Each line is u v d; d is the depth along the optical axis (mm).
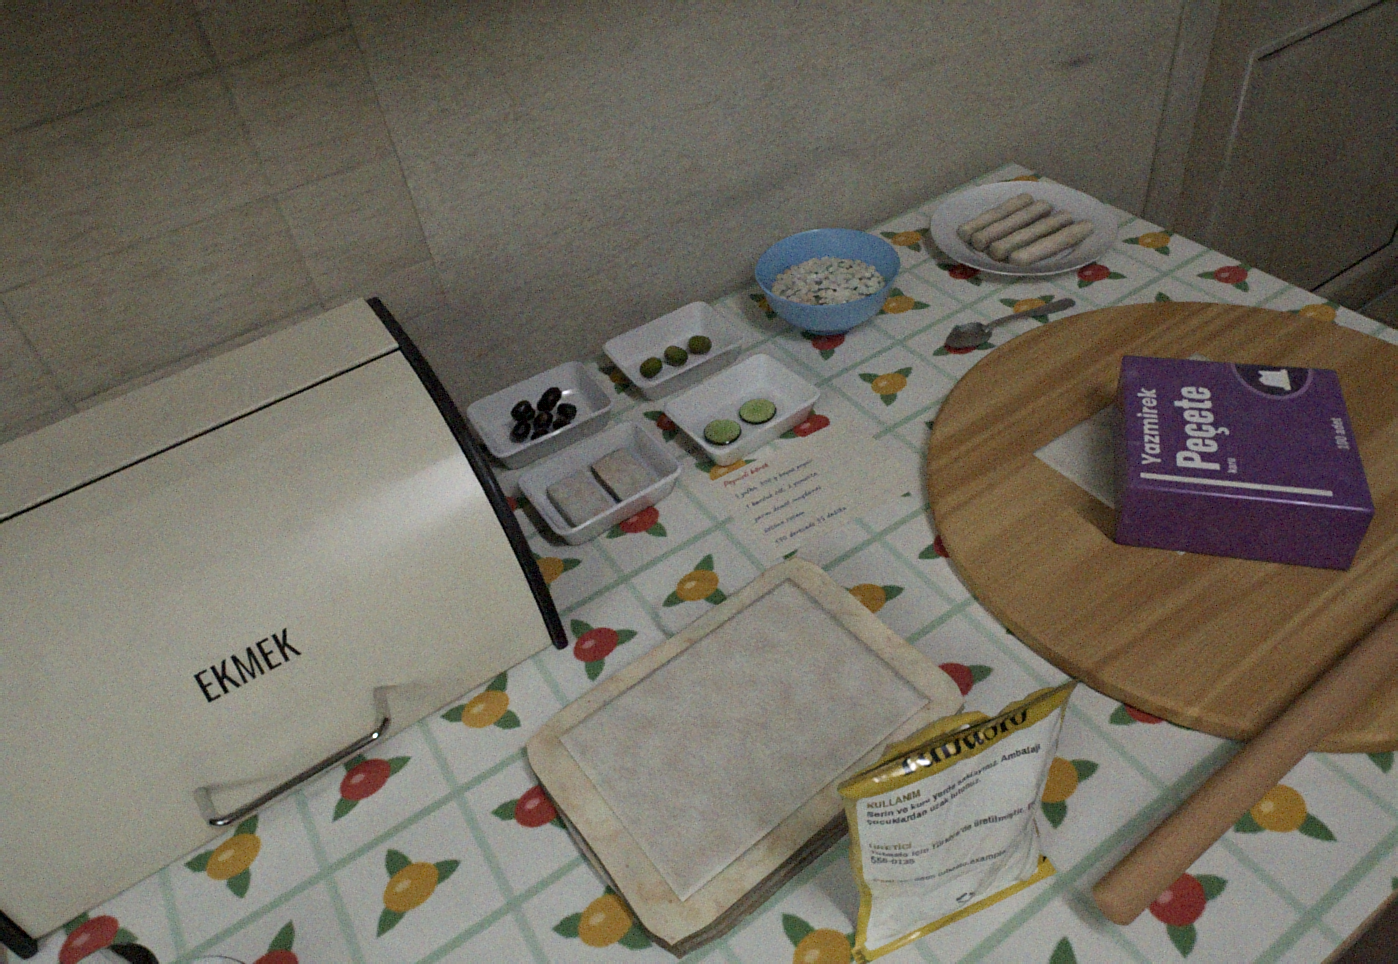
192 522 644
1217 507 681
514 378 991
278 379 723
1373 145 1786
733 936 575
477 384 970
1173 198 1456
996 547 741
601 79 877
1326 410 721
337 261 831
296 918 614
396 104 791
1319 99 1603
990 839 505
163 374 800
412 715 696
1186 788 609
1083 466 791
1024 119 1208
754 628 709
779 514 817
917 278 1047
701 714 662
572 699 708
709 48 920
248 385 721
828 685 667
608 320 1018
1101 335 910
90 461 677
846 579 760
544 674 727
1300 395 736
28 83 655
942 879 516
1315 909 550
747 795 615
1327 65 1564
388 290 869
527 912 600
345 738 673
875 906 548
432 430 695
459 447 693
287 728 648
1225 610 677
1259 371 761
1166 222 1479
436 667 689
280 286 815
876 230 1127
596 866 602
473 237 888
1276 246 1782
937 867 502
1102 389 856
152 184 725
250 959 598
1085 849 589
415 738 699
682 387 950
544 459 903
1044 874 581
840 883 591
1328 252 1911
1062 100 1229
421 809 658
